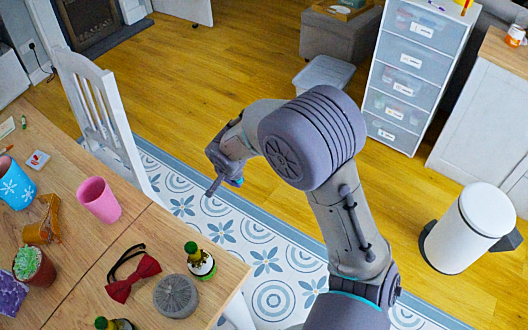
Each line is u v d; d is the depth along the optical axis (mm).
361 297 409
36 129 786
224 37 2469
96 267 589
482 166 1596
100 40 2330
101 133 988
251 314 1297
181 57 2268
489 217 1147
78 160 734
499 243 1172
